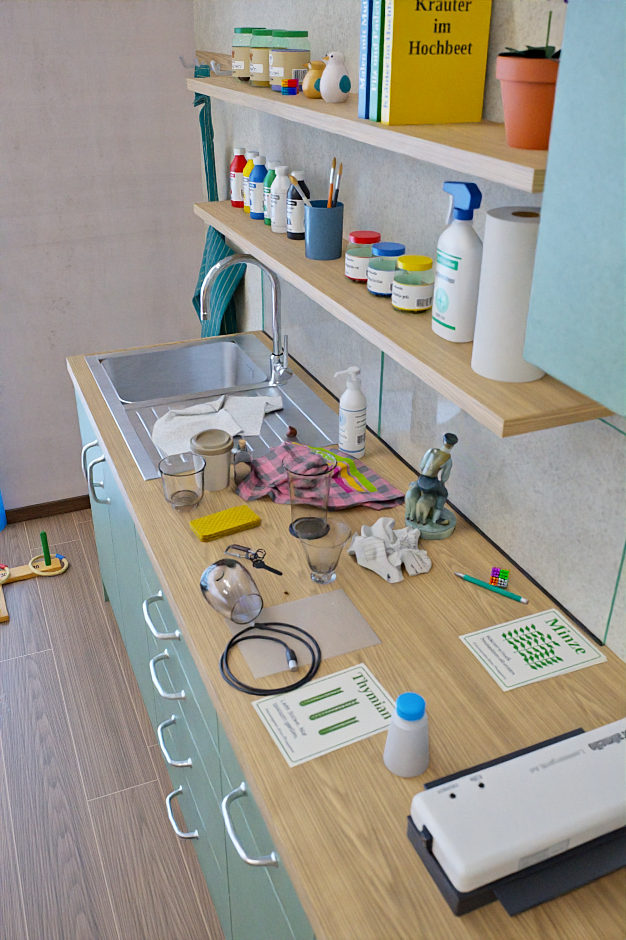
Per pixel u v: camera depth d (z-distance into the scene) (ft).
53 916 6.088
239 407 6.930
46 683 8.215
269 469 5.909
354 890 3.185
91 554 10.155
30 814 6.870
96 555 10.138
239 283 9.179
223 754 4.423
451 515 5.418
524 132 3.546
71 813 6.884
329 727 3.911
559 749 3.454
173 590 4.829
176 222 9.898
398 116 4.272
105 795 7.047
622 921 3.071
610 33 2.208
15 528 10.649
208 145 8.476
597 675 4.224
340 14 5.883
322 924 3.066
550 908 3.119
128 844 6.631
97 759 7.387
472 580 4.883
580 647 4.400
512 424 3.686
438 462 5.173
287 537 5.316
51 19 8.472
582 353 2.554
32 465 10.546
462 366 4.193
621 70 2.198
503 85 3.536
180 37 9.019
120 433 6.592
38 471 10.613
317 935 3.125
